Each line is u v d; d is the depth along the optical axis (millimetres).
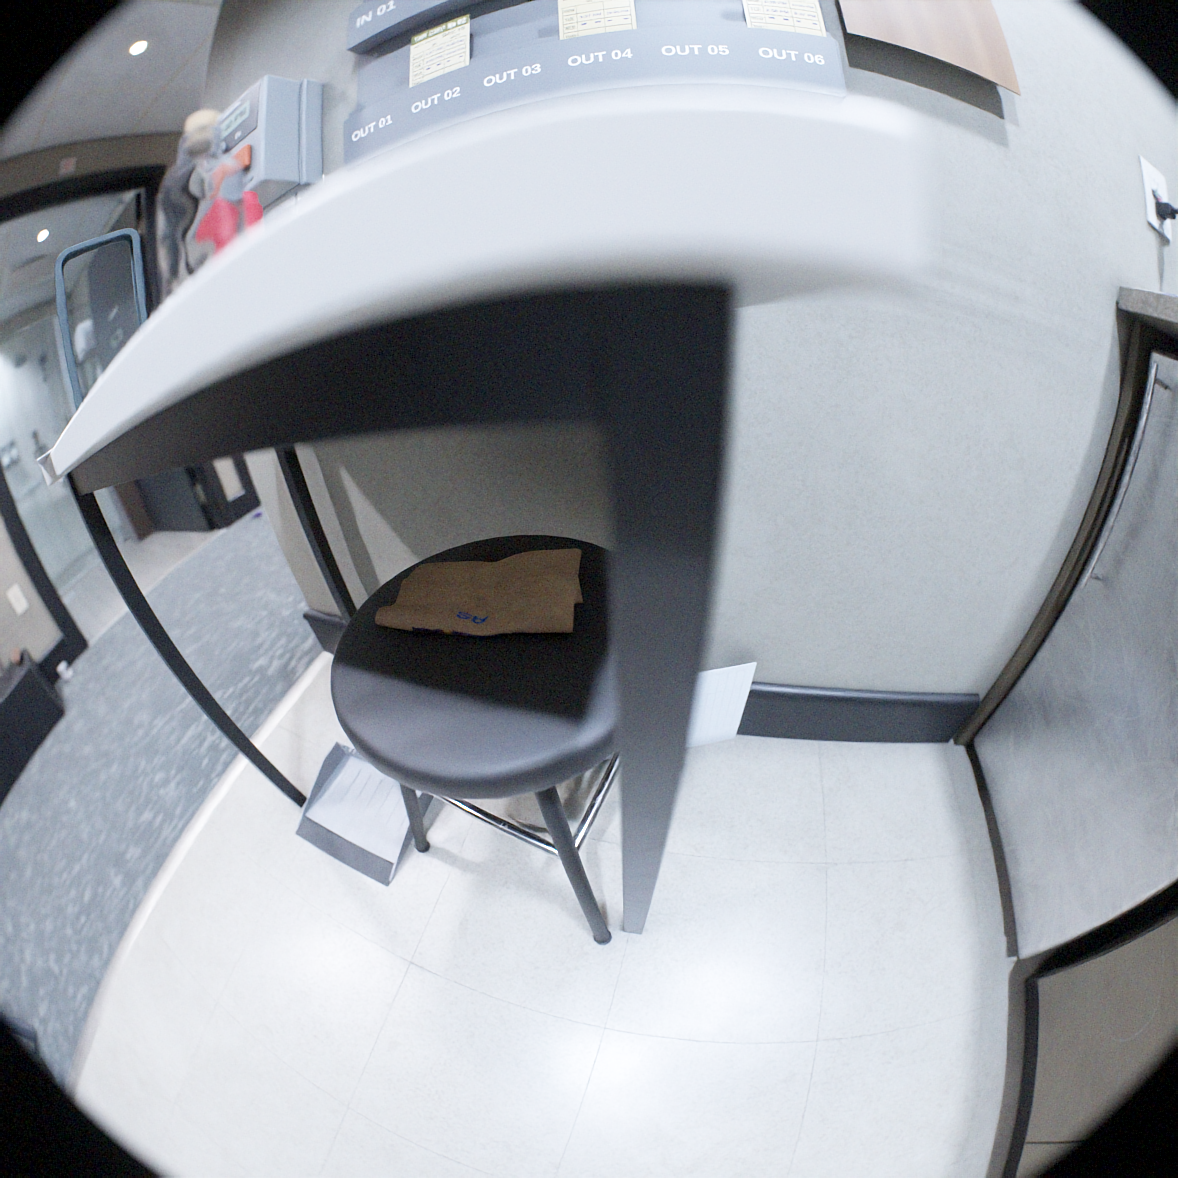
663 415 84
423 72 234
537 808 668
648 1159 165
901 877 471
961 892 407
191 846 492
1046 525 394
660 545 102
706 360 75
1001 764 495
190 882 426
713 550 99
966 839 483
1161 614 199
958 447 394
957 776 593
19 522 581
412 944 449
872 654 605
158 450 143
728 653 676
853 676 641
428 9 159
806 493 493
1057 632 417
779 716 714
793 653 644
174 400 107
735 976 404
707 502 92
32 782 386
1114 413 261
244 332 63
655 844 216
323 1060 242
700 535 98
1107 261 155
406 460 608
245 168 243
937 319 322
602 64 221
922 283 306
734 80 209
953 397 365
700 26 168
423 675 335
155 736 700
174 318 63
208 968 298
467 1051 312
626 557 106
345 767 717
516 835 409
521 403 95
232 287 57
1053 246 196
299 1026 279
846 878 498
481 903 520
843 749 706
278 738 763
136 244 123
